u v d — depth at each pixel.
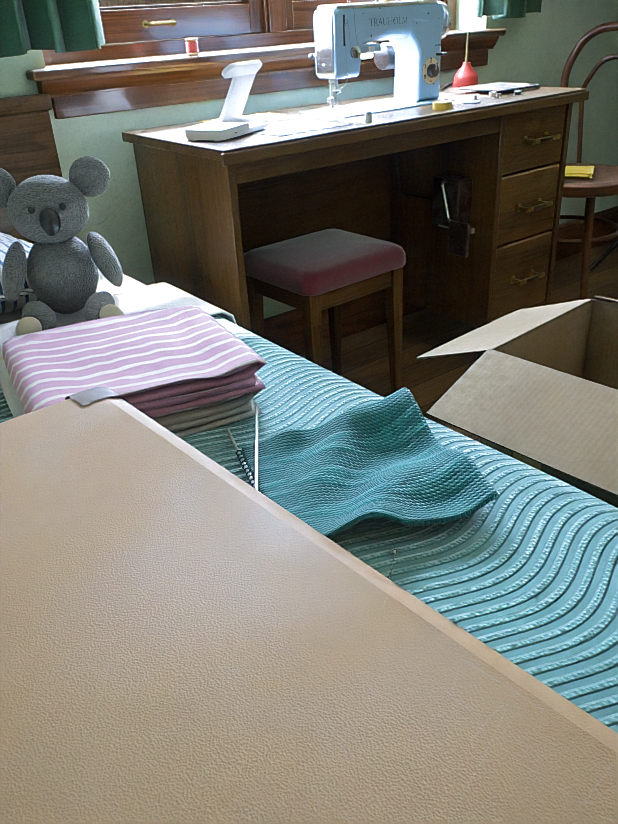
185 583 0.416
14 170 1.650
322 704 0.338
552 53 2.660
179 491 0.498
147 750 0.322
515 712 0.328
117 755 0.320
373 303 2.528
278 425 0.922
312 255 1.789
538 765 0.305
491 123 1.865
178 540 0.451
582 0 2.657
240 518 0.467
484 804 0.292
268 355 1.121
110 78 1.711
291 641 0.373
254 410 0.947
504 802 0.292
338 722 0.329
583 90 1.995
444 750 0.314
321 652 0.365
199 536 0.453
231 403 0.931
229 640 0.376
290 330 2.343
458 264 2.158
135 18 1.885
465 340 1.197
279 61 1.963
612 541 0.688
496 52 2.487
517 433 0.931
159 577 0.422
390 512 0.692
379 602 0.394
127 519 0.473
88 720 0.337
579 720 0.325
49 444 0.564
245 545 0.443
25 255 1.215
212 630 0.383
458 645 0.365
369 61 2.162
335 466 0.788
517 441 0.922
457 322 2.567
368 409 0.857
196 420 0.910
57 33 1.509
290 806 0.295
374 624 0.380
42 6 1.503
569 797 0.292
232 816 0.293
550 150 2.048
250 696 0.344
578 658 0.569
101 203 1.840
